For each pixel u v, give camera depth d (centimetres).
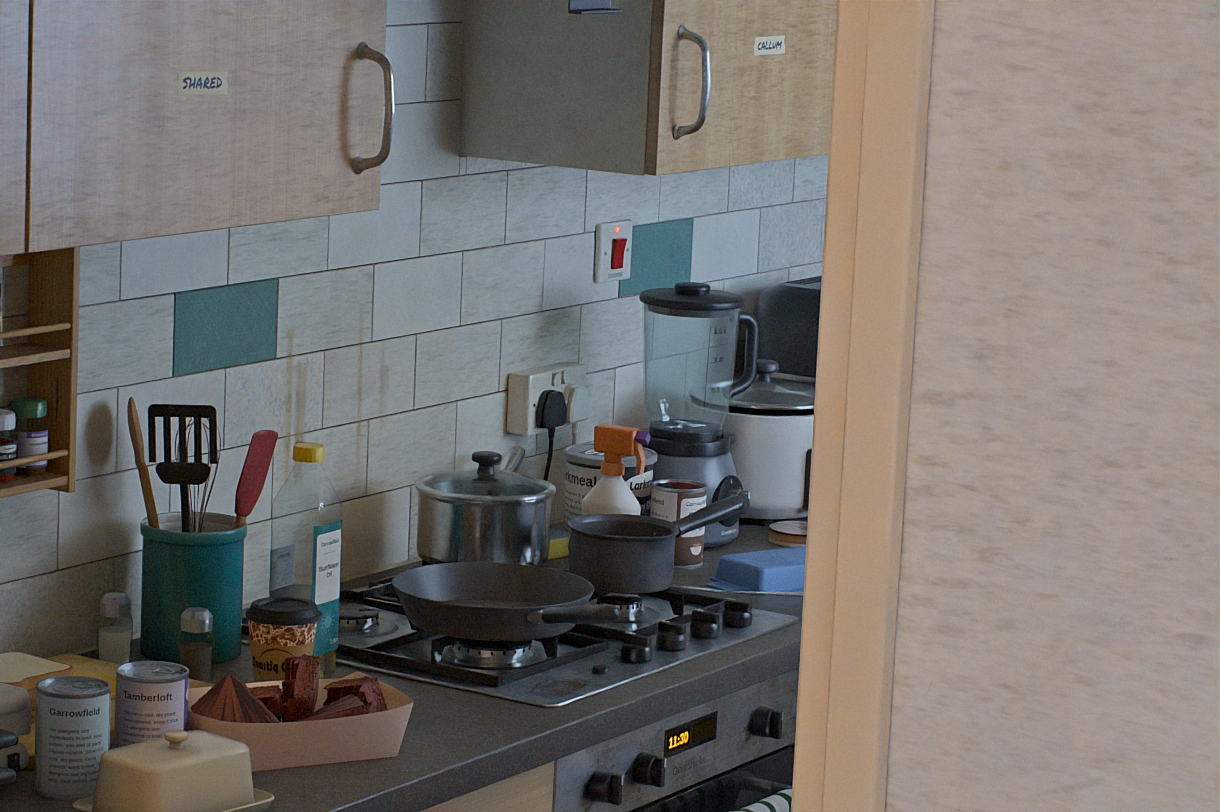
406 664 401.2
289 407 432.3
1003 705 203.4
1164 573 196.9
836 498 206.6
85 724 343.9
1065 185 197.3
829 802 208.5
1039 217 198.4
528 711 386.7
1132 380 196.5
